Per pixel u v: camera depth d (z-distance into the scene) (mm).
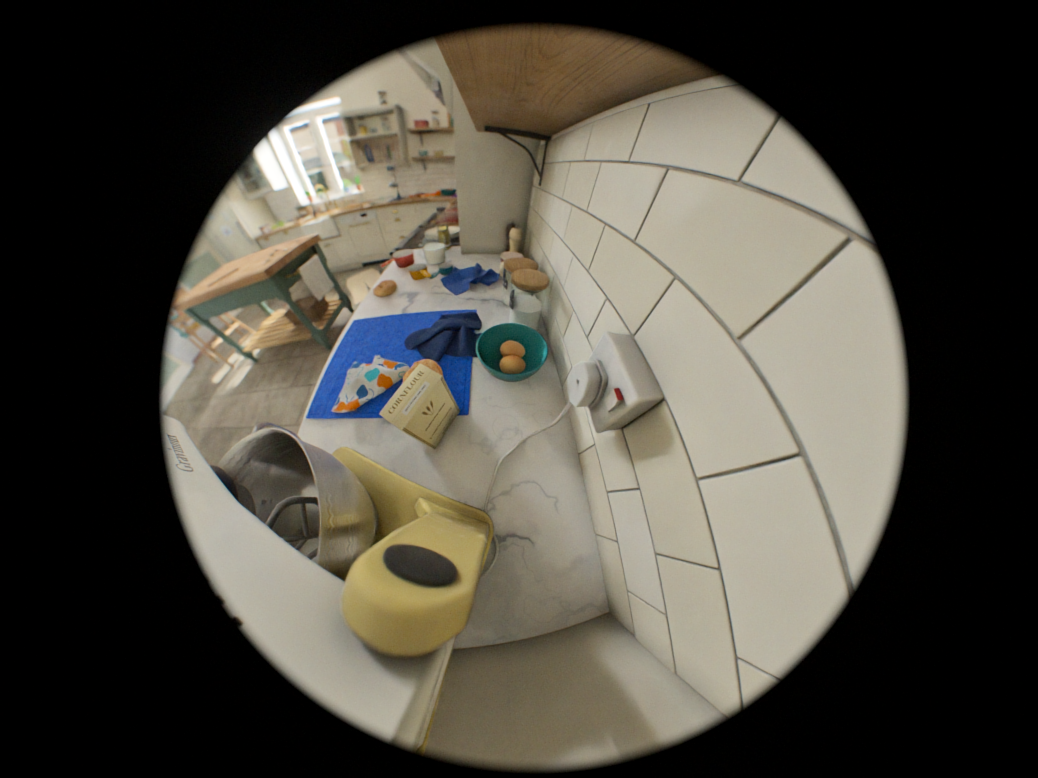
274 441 122
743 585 62
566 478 327
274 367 1117
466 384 384
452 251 720
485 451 328
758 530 64
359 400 308
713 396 103
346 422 297
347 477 155
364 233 1726
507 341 404
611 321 218
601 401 200
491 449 332
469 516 244
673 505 134
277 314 1216
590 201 205
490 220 601
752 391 77
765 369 68
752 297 69
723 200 64
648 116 77
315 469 114
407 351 401
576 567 250
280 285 716
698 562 99
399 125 959
